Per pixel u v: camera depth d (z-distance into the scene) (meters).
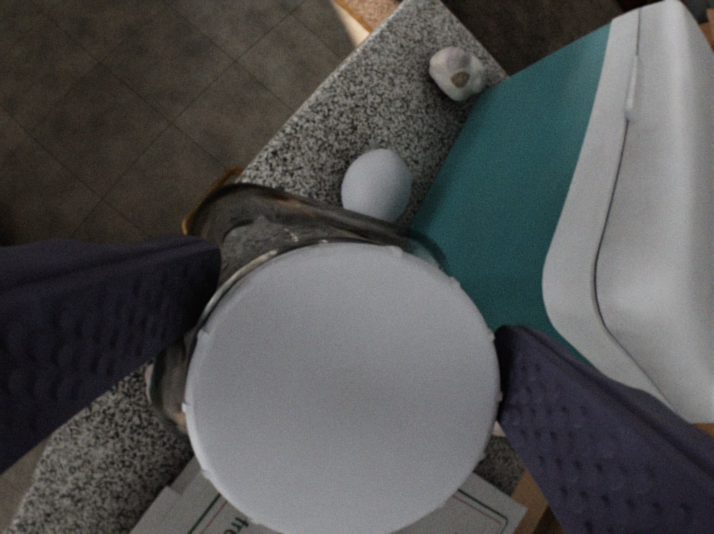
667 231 0.191
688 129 0.215
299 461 0.064
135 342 0.055
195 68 1.247
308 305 0.066
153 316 0.059
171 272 0.062
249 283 0.064
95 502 0.278
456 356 0.071
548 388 0.062
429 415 0.070
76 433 0.282
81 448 0.282
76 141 1.060
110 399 0.301
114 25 1.123
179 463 0.320
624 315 0.205
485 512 0.416
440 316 0.071
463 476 0.071
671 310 0.184
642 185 0.221
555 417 0.056
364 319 0.068
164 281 0.061
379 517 0.067
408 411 0.069
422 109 0.481
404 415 0.069
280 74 1.386
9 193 0.951
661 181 0.211
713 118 0.247
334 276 0.067
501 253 0.294
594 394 0.051
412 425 0.069
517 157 0.356
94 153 1.084
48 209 1.010
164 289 0.063
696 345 0.192
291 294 0.065
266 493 0.063
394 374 0.069
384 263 0.069
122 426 0.302
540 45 2.144
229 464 0.062
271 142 0.393
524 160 0.343
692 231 0.188
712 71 0.283
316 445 0.065
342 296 0.067
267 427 0.063
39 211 0.996
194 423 0.061
